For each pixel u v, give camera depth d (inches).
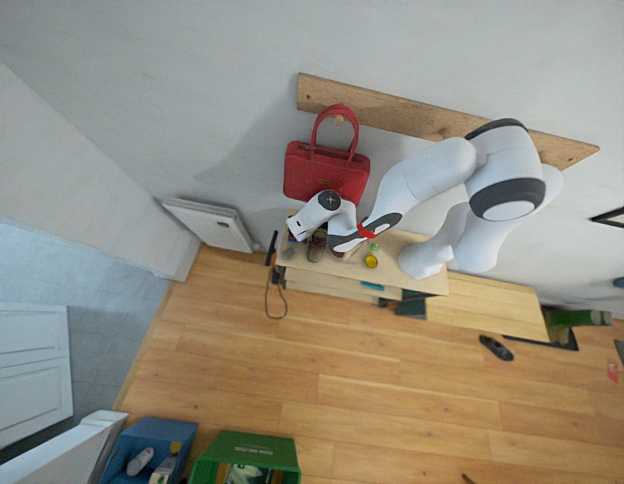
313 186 24.84
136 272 62.18
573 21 12.76
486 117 18.84
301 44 15.98
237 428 51.26
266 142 25.73
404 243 38.86
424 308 53.05
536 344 69.09
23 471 31.49
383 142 23.04
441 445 55.57
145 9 15.50
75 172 29.70
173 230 53.91
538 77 15.57
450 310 52.30
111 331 55.57
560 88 15.98
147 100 22.81
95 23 16.84
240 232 47.57
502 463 55.84
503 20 13.18
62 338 52.28
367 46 15.46
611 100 16.18
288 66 17.53
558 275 50.40
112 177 35.19
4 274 57.38
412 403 58.51
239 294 63.70
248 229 54.57
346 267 35.38
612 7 12.04
